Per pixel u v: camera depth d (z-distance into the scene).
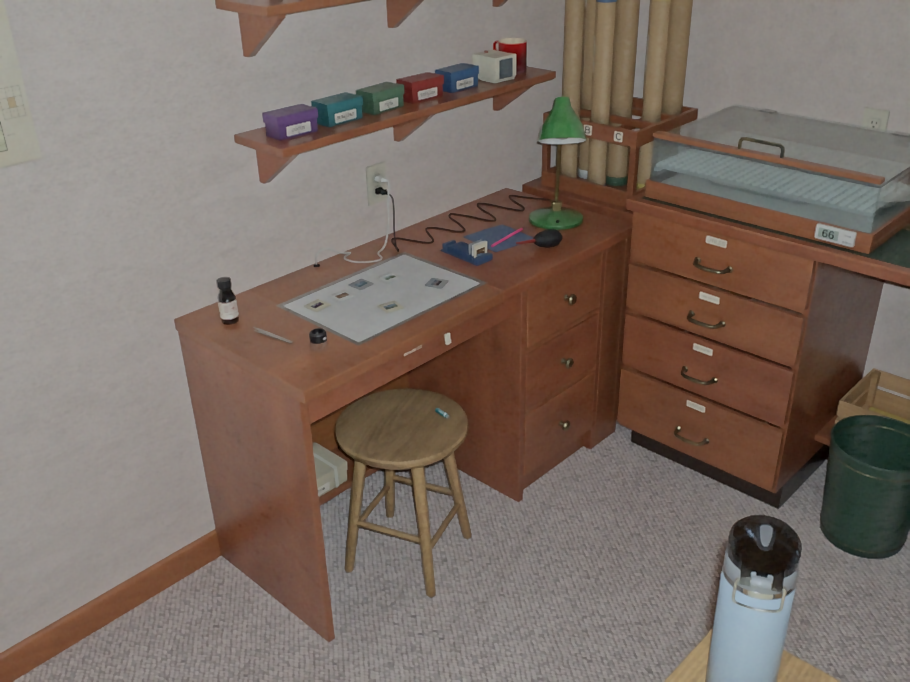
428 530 2.440
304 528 2.232
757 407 2.638
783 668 1.156
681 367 2.777
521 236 2.742
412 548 2.689
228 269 2.392
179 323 2.300
